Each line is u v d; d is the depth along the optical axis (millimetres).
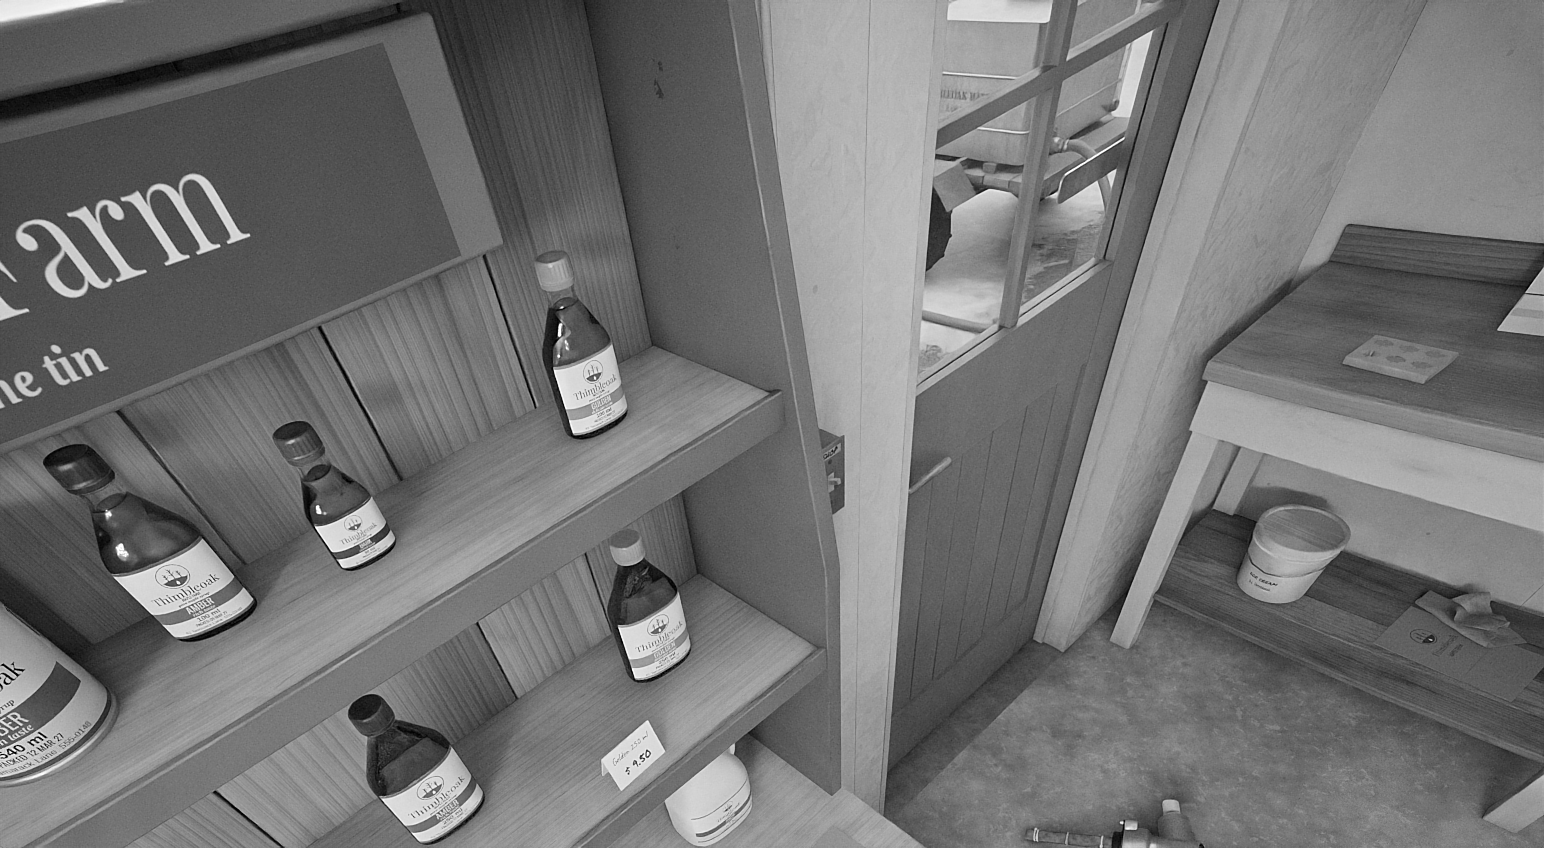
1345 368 1568
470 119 521
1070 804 2020
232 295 364
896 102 779
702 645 859
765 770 1100
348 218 379
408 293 551
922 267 941
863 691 1493
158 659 515
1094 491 1927
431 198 398
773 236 540
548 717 820
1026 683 2287
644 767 759
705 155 534
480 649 771
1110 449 1827
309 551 573
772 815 1052
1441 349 1535
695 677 830
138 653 521
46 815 439
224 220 349
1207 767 2038
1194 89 1324
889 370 1006
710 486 796
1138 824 1961
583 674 853
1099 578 2186
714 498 805
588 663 863
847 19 694
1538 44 1492
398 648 505
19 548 481
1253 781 1996
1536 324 1537
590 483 583
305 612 527
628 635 770
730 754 983
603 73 559
